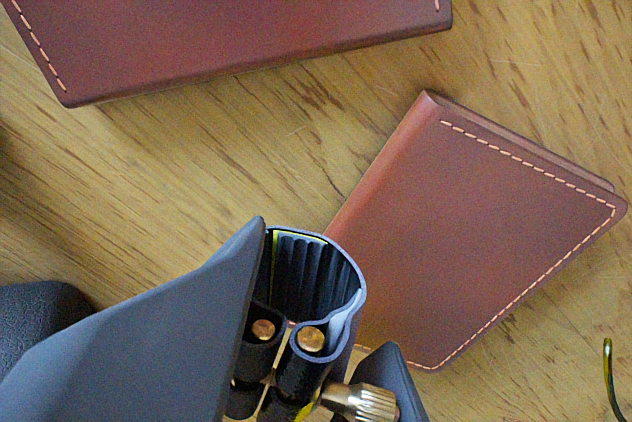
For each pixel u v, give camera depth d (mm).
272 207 164
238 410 109
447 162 139
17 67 135
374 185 145
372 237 157
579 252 160
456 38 128
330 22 116
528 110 141
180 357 58
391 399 106
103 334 51
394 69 133
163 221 168
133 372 51
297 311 138
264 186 158
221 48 120
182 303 66
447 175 142
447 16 115
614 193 146
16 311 174
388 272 167
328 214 165
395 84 136
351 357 215
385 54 131
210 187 159
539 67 133
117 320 54
